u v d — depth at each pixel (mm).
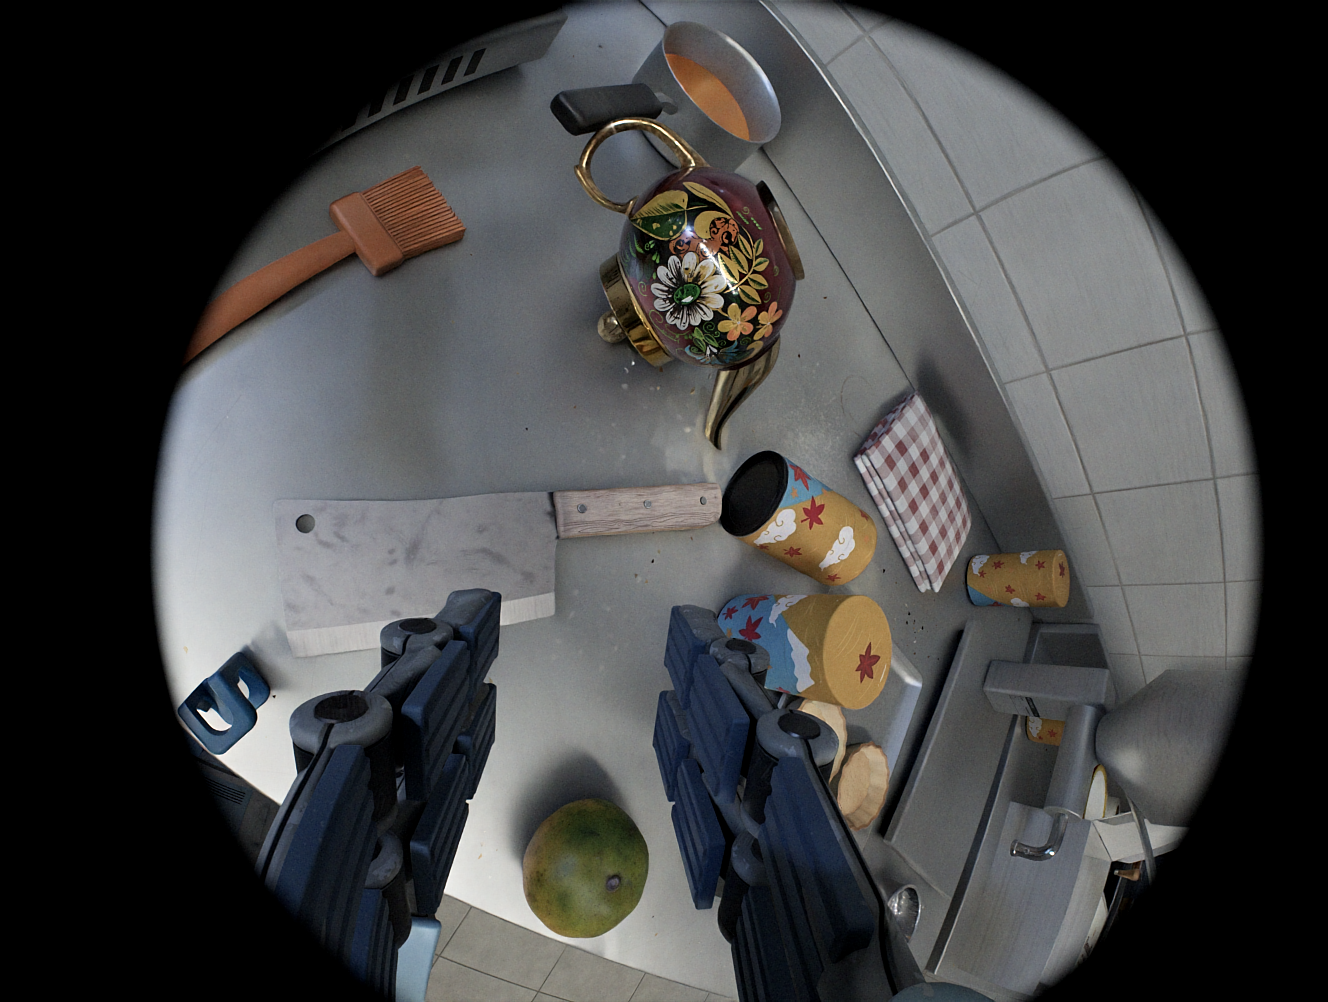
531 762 300
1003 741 667
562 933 252
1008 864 674
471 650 107
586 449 339
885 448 522
